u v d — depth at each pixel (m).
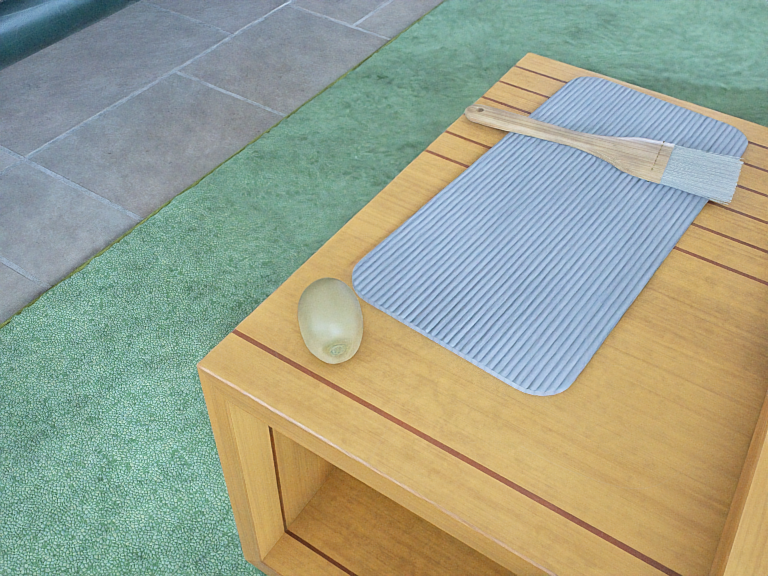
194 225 1.046
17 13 0.851
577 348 0.472
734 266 0.534
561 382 0.453
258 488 0.568
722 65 1.395
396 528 0.660
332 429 0.431
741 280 0.524
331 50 1.425
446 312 0.491
